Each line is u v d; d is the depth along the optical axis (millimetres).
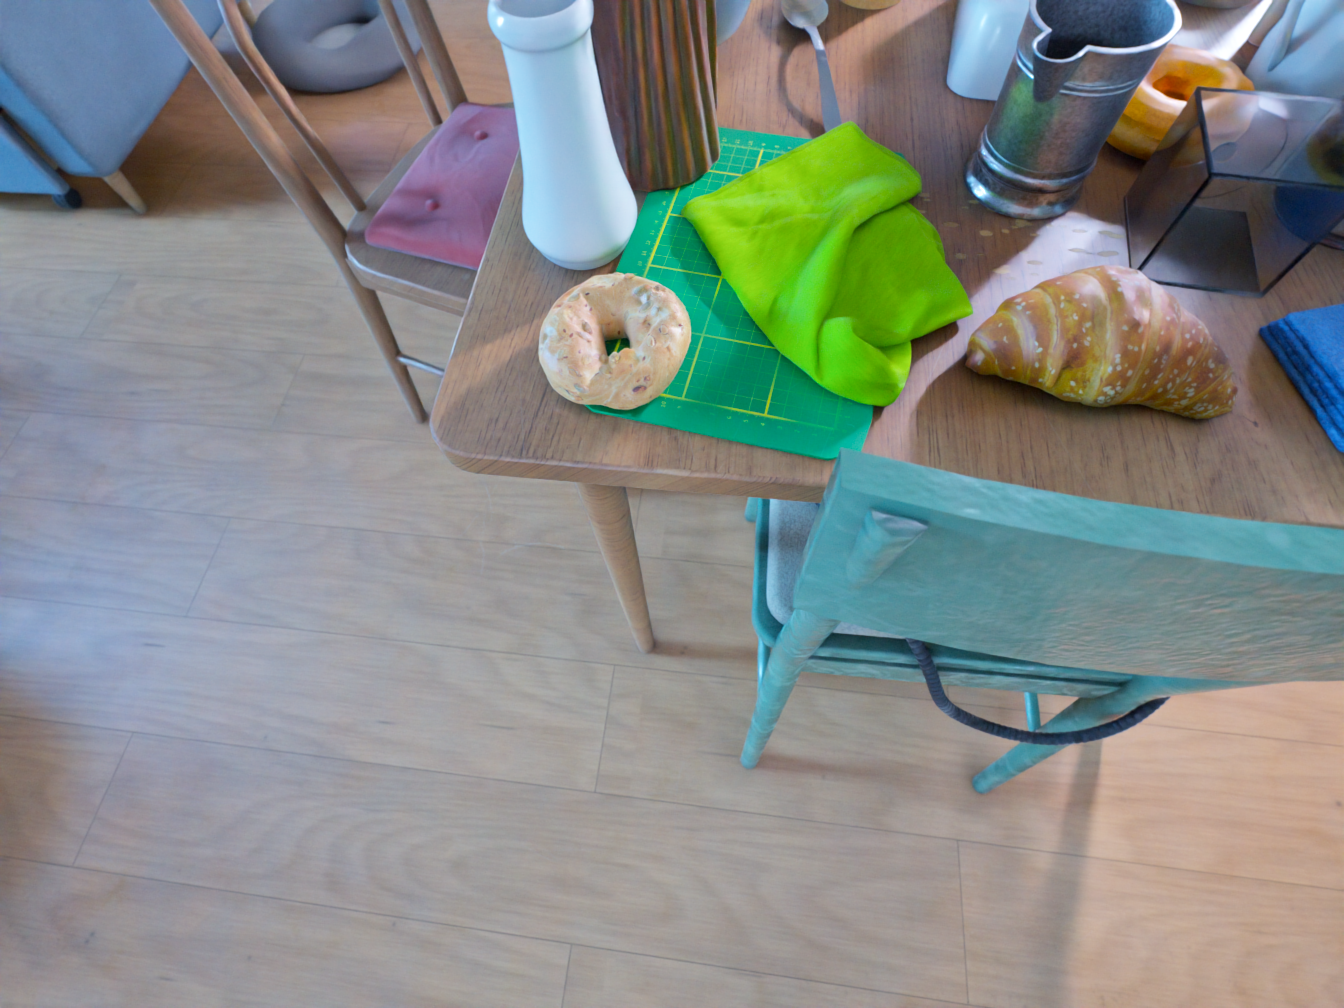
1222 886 907
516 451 389
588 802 992
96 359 1429
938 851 942
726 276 429
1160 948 880
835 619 415
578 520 1202
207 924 944
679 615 1114
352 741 1047
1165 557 241
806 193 467
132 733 1069
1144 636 311
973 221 455
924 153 488
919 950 891
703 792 990
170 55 1607
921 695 1038
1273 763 972
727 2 486
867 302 409
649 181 470
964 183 470
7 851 999
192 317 1471
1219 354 360
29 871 985
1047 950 884
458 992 894
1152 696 592
